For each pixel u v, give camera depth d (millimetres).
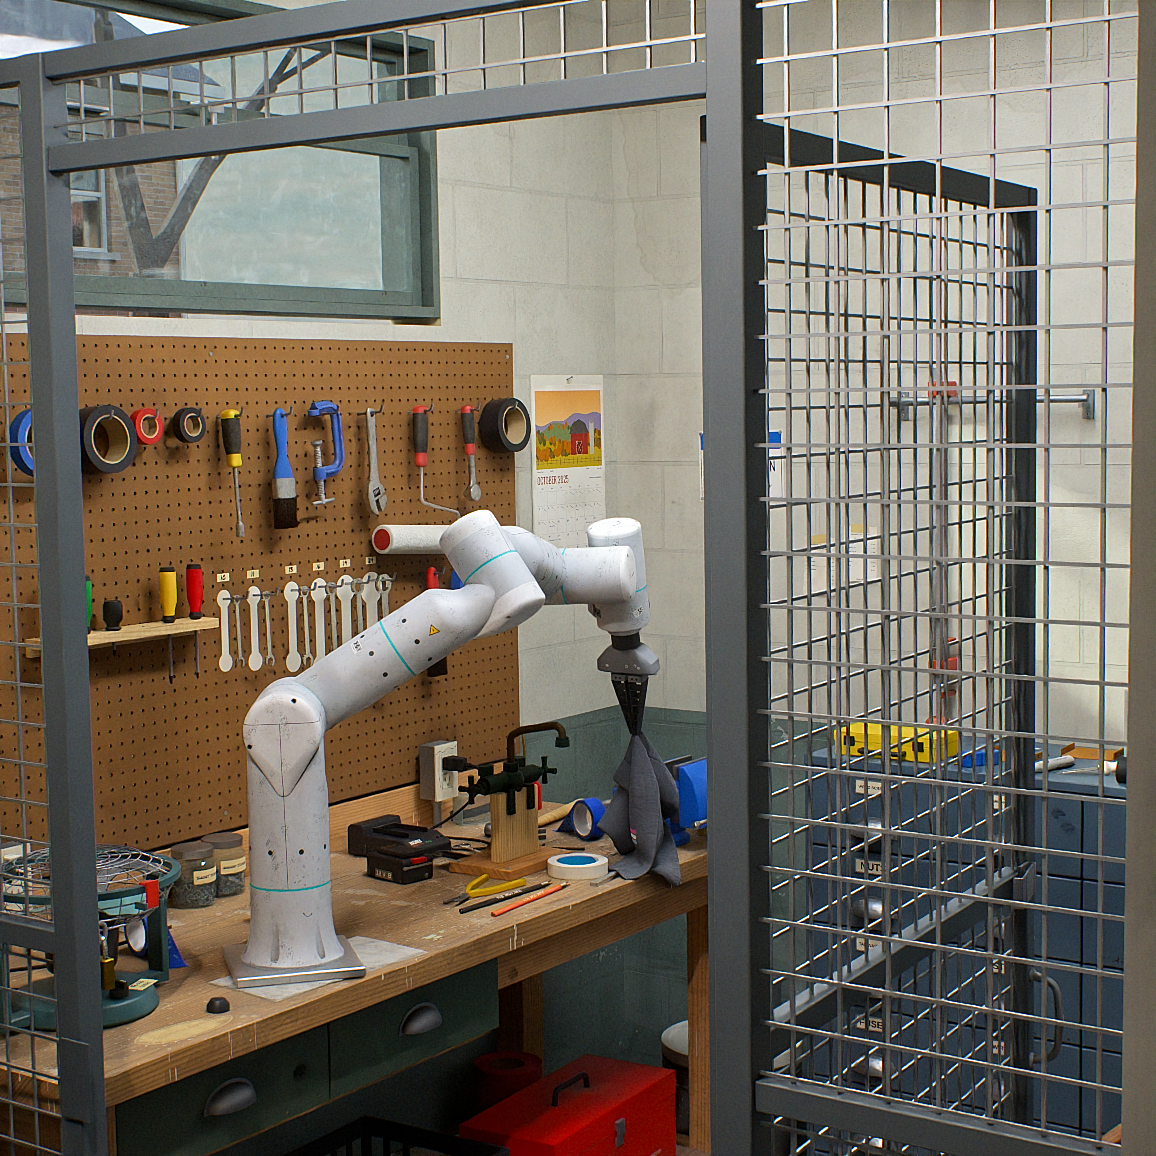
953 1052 3904
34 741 3302
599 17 4580
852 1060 4036
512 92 1972
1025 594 2689
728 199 1833
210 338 3592
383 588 4005
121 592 3444
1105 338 1659
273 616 3751
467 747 4247
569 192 4511
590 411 4602
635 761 3703
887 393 1779
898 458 2323
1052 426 4078
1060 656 4109
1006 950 2746
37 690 3303
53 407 2396
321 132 2121
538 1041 4361
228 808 3674
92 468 3319
